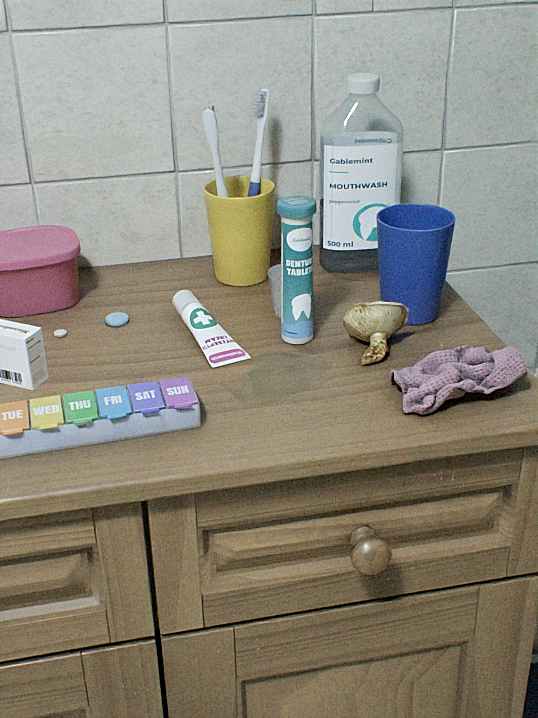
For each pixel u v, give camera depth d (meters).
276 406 0.781
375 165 0.962
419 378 0.786
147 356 0.862
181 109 0.990
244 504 0.739
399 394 0.794
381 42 1.001
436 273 0.881
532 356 1.238
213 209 0.956
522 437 0.750
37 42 0.930
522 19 1.022
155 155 1.008
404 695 0.886
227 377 0.825
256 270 0.987
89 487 0.689
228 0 0.949
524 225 1.142
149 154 1.006
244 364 0.845
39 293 0.932
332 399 0.789
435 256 0.869
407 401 0.766
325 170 0.969
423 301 0.893
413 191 1.090
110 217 1.029
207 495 0.727
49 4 0.916
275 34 0.974
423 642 0.856
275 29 0.972
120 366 0.846
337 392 0.799
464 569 0.823
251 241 0.966
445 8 1.000
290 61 0.990
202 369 0.839
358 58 1.004
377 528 0.781
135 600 0.761
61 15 0.923
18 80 0.945
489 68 1.040
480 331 0.893
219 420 0.764
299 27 0.976
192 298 0.910
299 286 0.847
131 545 0.734
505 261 1.161
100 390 0.759
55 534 0.715
